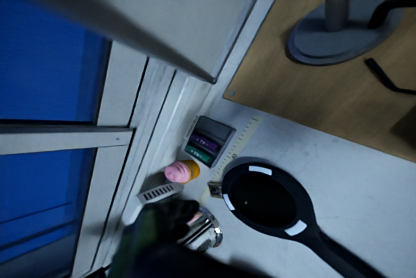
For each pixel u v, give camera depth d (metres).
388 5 0.104
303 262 0.192
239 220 0.250
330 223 0.174
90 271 0.534
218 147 0.259
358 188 0.159
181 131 0.337
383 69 0.136
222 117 0.267
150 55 0.064
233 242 0.258
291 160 0.198
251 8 0.118
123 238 0.075
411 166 0.136
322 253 0.161
